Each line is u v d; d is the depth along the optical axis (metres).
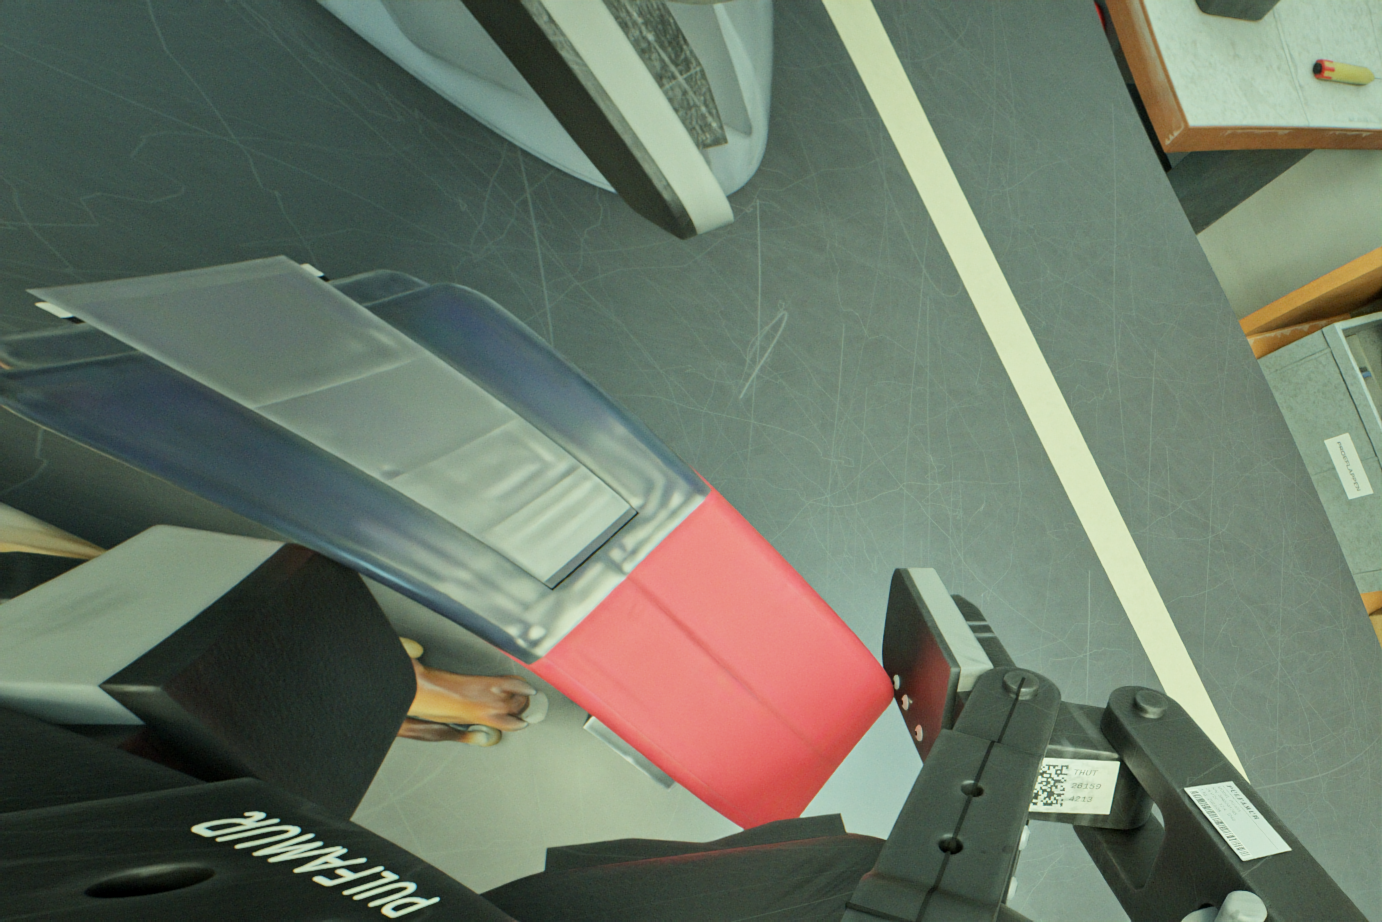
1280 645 0.629
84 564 0.068
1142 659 0.548
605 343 0.320
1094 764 0.110
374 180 0.285
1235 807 0.100
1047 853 0.509
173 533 0.074
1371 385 1.095
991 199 0.441
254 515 0.071
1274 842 0.097
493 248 0.300
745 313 0.357
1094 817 0.116
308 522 0.072
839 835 0.075
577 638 0.083
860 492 0.414
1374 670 0.703
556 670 0.082
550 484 0.078
